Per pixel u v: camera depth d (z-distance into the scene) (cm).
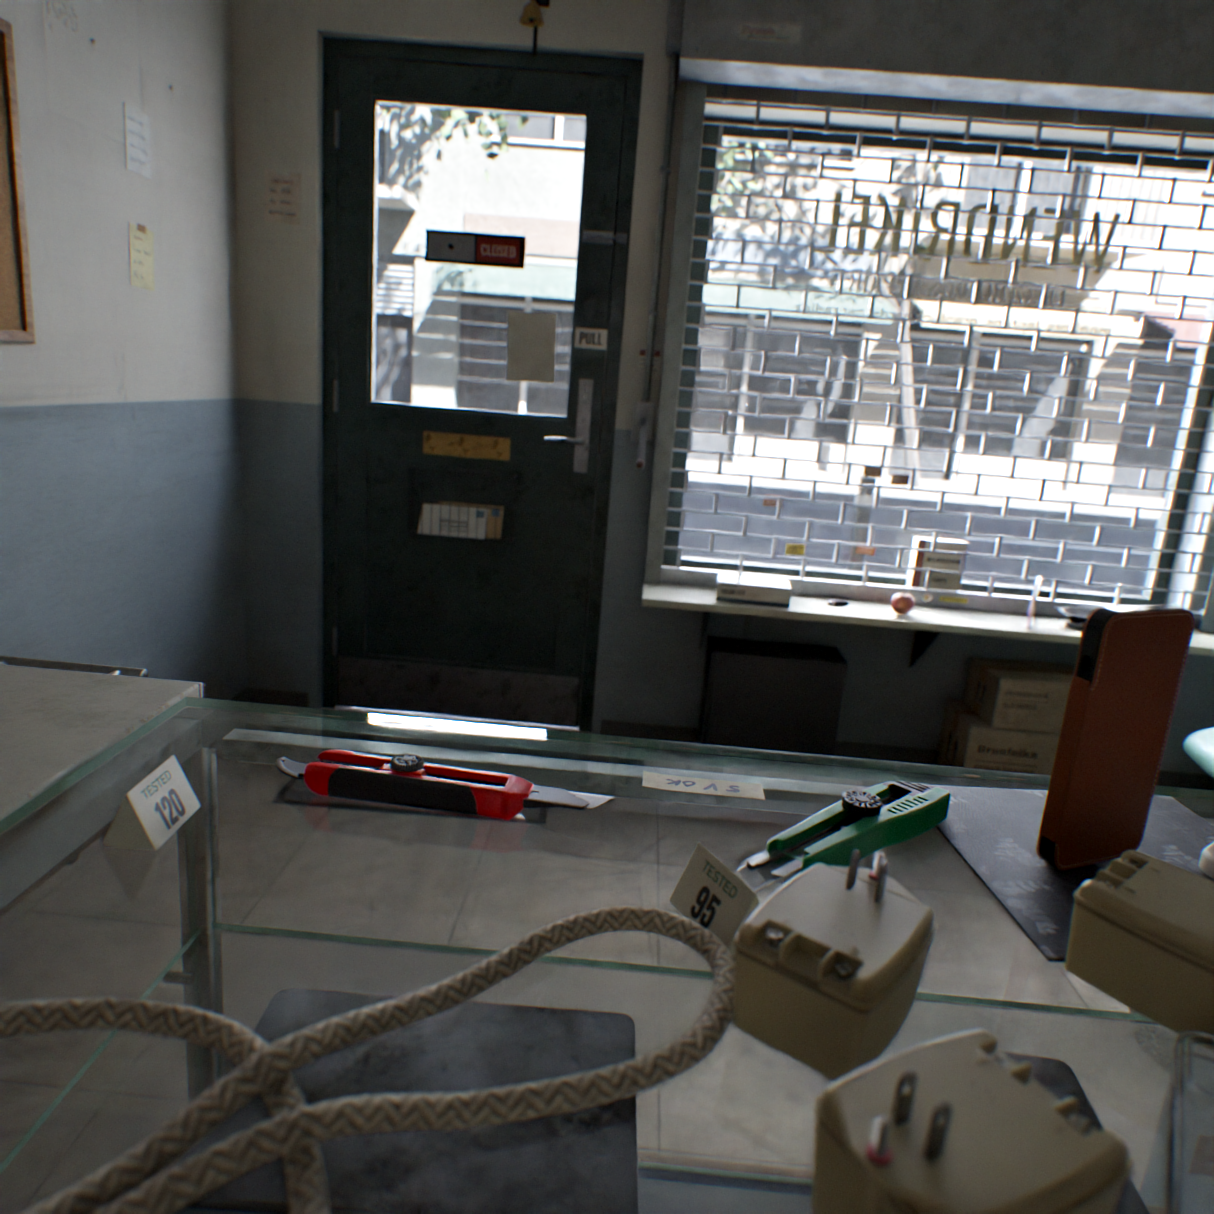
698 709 310.4
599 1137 51.9
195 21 246.5
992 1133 26.3
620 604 302.9
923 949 36.2
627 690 310.0
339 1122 28.6
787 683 282.6
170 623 261.2
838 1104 27.2
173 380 251.3
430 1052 57.2
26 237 186.2
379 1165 48.9
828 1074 34.2
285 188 276.6
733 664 282.0
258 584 307.5
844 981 33.6
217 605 289.6
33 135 188.3
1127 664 48.9
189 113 247.6
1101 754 49.9
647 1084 32.9
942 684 304.0
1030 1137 26.3
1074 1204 25.0
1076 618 273.3
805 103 264.2
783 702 284.2
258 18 266.0
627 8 260.7
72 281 204.8
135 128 223.1
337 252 285.4
